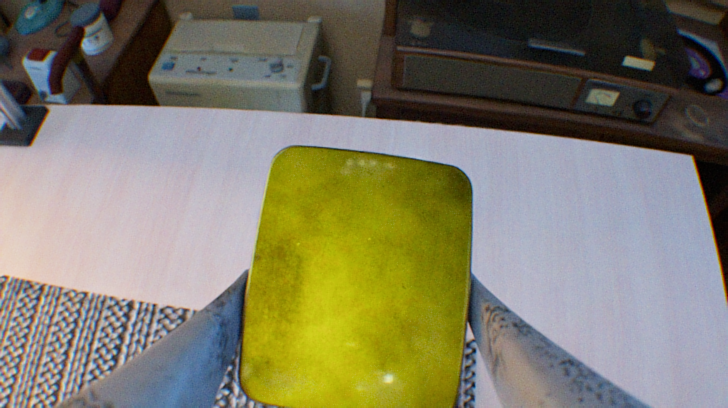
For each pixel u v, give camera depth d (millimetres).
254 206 476
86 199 480
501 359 110
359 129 523
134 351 399
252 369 132
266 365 132
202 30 978
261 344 134
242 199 480
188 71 922
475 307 138
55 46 942
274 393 131
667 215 469
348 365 134
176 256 448
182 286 433
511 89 682
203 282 435
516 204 476
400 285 141
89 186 489
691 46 814
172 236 459
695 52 805
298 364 133
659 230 460
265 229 143
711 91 751
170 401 84
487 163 501
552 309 421
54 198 481
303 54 943
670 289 426
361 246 144
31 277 434
